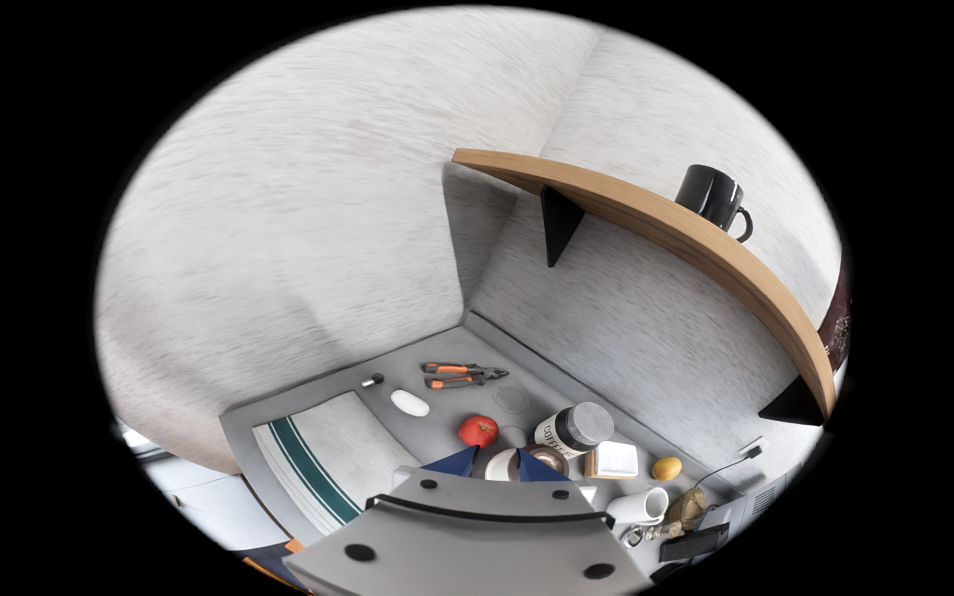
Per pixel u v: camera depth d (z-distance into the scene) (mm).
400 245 310
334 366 381
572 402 469
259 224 145
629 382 386
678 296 288
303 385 314
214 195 84
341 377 360
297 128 95
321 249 224
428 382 392
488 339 573
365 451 248
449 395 405
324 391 322
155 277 64
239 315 183
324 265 242
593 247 361
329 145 135
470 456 125
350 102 102
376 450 253
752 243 158
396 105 134
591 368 436
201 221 89
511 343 530
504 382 475
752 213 135
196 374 147
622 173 268
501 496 51
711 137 107
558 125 283
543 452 217
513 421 387
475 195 333
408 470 79
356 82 80
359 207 220
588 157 289
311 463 200
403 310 426
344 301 306
